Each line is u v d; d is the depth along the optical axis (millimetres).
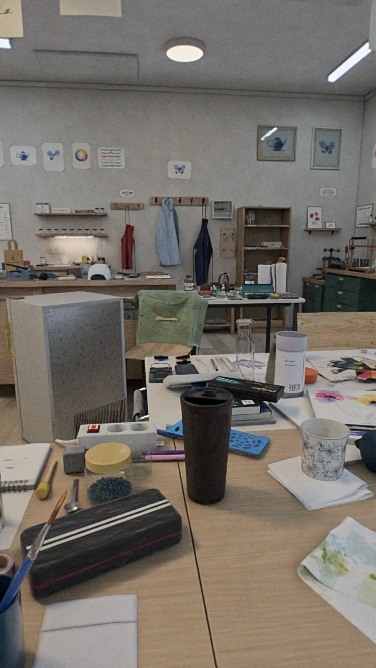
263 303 3136
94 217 5112
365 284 4208
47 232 4983
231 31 3605
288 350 1068
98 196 5065
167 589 496
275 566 531
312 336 2000
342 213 5493
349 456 788
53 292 2900
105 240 5188
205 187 5201
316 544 570
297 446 848
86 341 2190
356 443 798
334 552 544
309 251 5549
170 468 766
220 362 1449
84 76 4489
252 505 657
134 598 483
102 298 2264
